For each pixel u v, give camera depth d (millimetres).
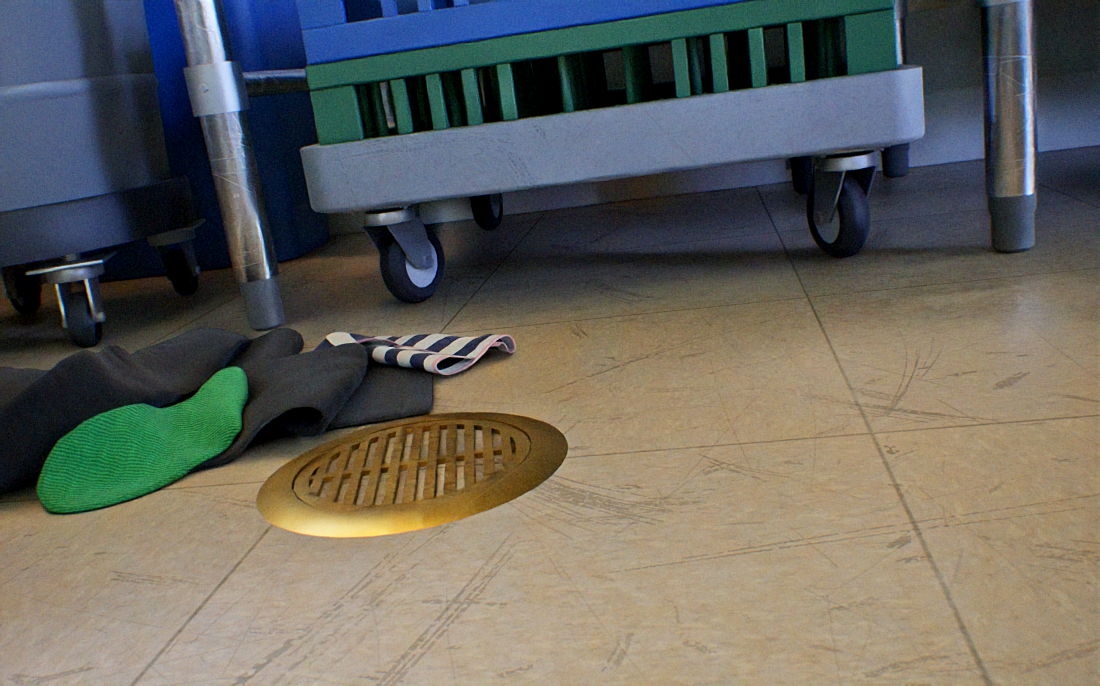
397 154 897
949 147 1444
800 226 1131
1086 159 1312
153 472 610
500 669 370
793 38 851
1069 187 1139
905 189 1277
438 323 913
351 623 417
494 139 883
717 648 364
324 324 974
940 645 348
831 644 357
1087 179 1172
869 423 549
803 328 741
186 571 485
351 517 511
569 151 877
